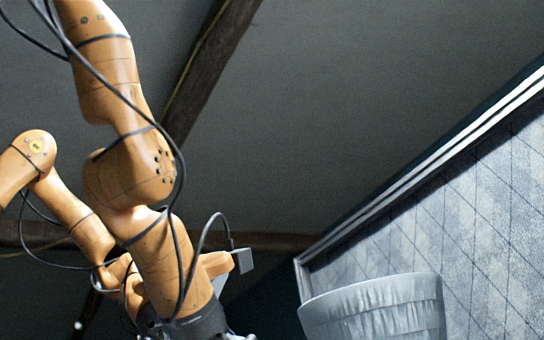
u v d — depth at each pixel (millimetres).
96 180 474
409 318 720
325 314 762
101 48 458
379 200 1380
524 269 970
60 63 2470
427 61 2983
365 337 717
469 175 1138
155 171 466
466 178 1145
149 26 2369
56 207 926
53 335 8161
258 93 3021
